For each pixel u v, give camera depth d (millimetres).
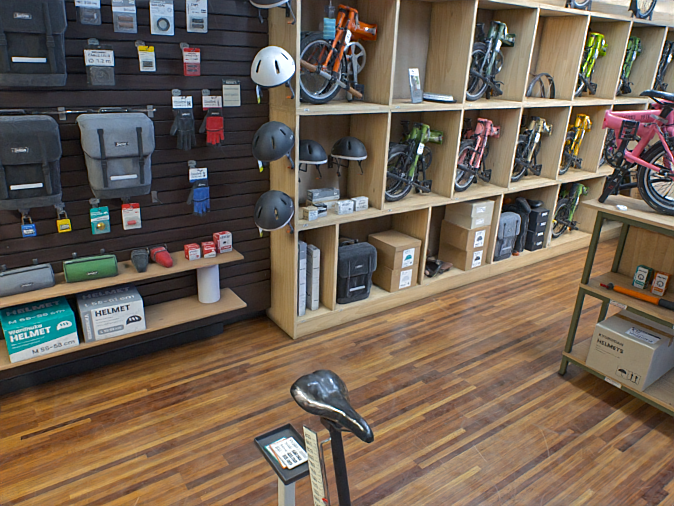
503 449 2397
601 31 4481
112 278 2531
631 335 2621
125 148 2378
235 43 2708
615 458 2371
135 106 2536
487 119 4072
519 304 3841
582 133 4511
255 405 2623
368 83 3189
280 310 3324
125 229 2610
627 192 5527
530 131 4133
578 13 3834
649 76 4816
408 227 3794
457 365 3041
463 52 3346
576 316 2834
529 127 4156
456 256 4119
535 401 2747
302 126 3213
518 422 2581
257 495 2092
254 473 2201
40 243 2478
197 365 2935
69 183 2465
